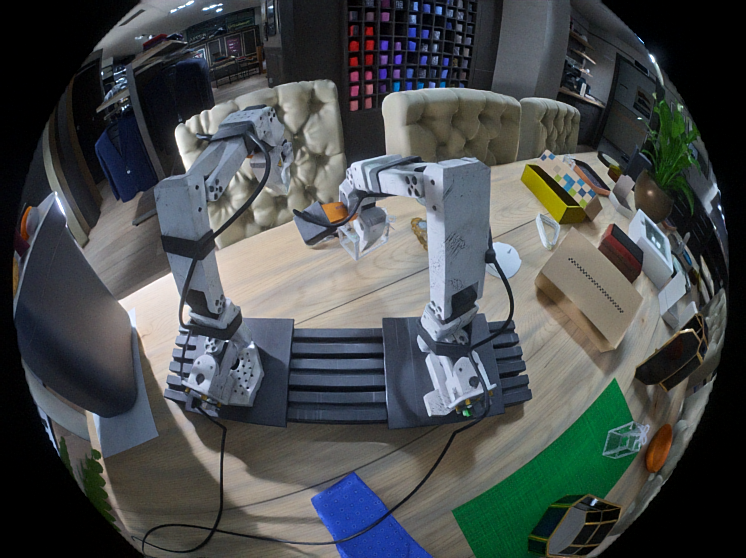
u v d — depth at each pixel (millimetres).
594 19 1187
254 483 278
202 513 227
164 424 308
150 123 1409
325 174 865
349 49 1255
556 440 304
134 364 362
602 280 379
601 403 327
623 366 365
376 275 500
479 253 232
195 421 323
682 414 246
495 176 729
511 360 365
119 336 327
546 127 842
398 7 1080
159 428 301
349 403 327
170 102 1313
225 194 756
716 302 297
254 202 793
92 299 266
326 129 760
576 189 578
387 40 1316
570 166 861
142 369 360
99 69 1106
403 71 1515
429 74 1589
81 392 187
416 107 575
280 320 389
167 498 224
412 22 1203
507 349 369
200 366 265
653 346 378
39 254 121
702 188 1122
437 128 645
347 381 344
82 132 1667
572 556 118
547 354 400
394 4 1048
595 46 1869
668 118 322
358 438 332
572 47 2040
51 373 126
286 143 359
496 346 381
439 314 262
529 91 1557
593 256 398
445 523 248
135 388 321
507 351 367
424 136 642
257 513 248
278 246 541
